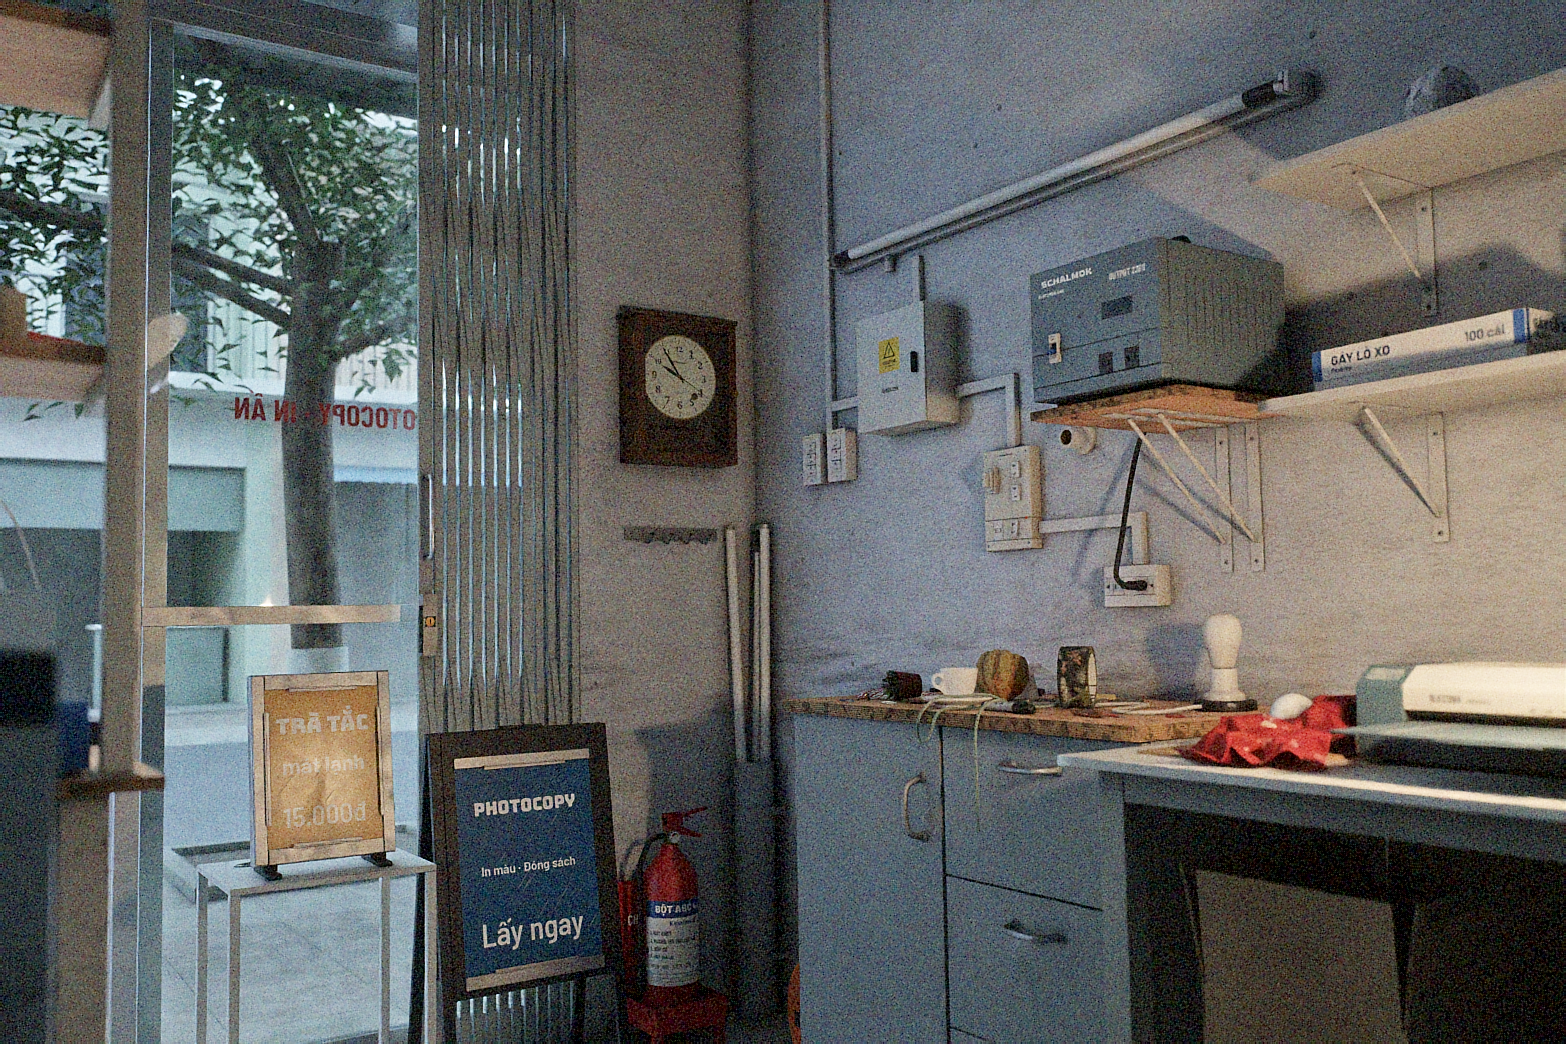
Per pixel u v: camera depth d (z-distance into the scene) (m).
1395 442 1.969
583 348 3.177
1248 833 1.930
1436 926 1.389
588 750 2.839
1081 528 2.464
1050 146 2.573
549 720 3.061
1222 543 2.209
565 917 2.735
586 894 2.771
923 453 2.870
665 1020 2.949
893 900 2.251
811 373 3.227
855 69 3.106
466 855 2.649
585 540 3.147
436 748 2.664
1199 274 1.968
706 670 3.310
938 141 2.852
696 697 3.289
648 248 3.296
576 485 3.139
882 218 3.008
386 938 2.728
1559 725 1.378
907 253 2.931
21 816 0.537
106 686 1.138
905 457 2.920
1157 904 1.812
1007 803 2.031
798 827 2.490
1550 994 1.534
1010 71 2.671
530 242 3.109
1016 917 2.010
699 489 3.333
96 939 1.139
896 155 2.971
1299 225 2.112
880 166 3.018
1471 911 1.429
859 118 3.088
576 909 2.751
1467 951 1.429
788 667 3.281
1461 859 1.725
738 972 3.235
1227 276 2.005
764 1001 3.203
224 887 2.342
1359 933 1.410
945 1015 2.135
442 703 2.923
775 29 3.394
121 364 1.161
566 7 3.203
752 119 3.477
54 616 1.341
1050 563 2.549
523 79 3.131
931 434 2.849
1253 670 2.165
